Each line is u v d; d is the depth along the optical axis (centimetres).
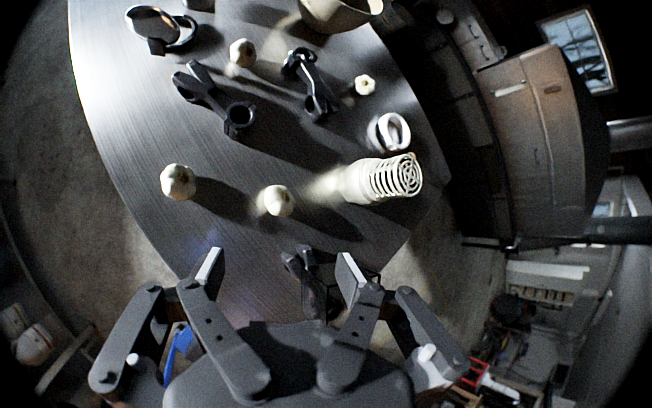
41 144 41.9
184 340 67.2
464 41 100.8
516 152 119.5
